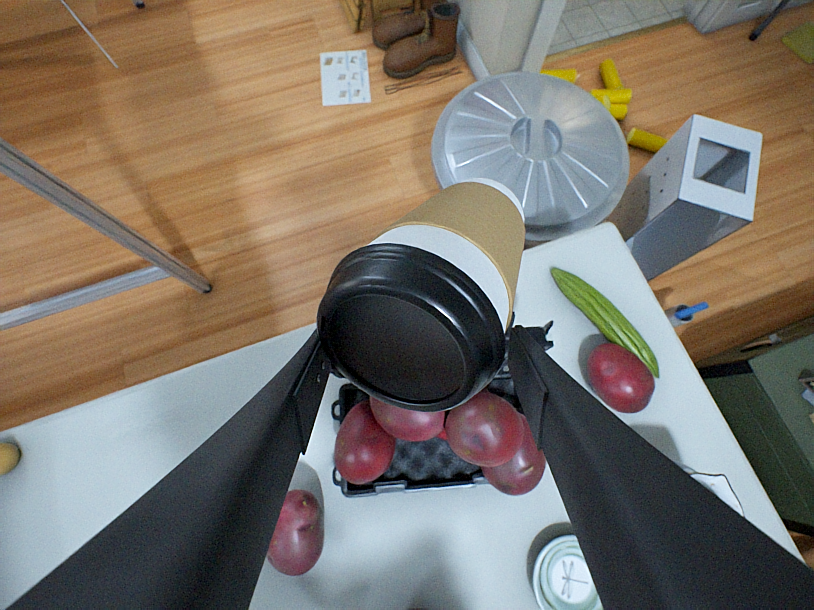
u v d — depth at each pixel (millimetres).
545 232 879
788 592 60
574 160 883
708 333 1330
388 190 1467
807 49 1681
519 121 913
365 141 1527
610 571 77
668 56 1674
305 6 1722
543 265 595
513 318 371
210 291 1343
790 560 65
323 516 494
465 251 132
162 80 1596
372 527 491
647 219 975
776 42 1705
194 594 64
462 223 143
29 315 1092
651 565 66
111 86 1583
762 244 1428
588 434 94
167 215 1424
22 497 495
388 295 118
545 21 1346
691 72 1651
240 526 79
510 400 516
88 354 1277
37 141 1504
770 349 981
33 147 1496
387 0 1601
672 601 61
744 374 978
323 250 1394
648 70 1650
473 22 1511
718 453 522
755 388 962
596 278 591
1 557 476
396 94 1594
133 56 1629
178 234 1403
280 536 422
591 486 85
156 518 74
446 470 486
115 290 1137
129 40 1653
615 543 75
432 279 117
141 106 1558
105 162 1483
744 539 68
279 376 120
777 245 1428
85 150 1496
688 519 72
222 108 1561
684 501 76
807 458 895
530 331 397
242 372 543
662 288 1373
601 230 614
